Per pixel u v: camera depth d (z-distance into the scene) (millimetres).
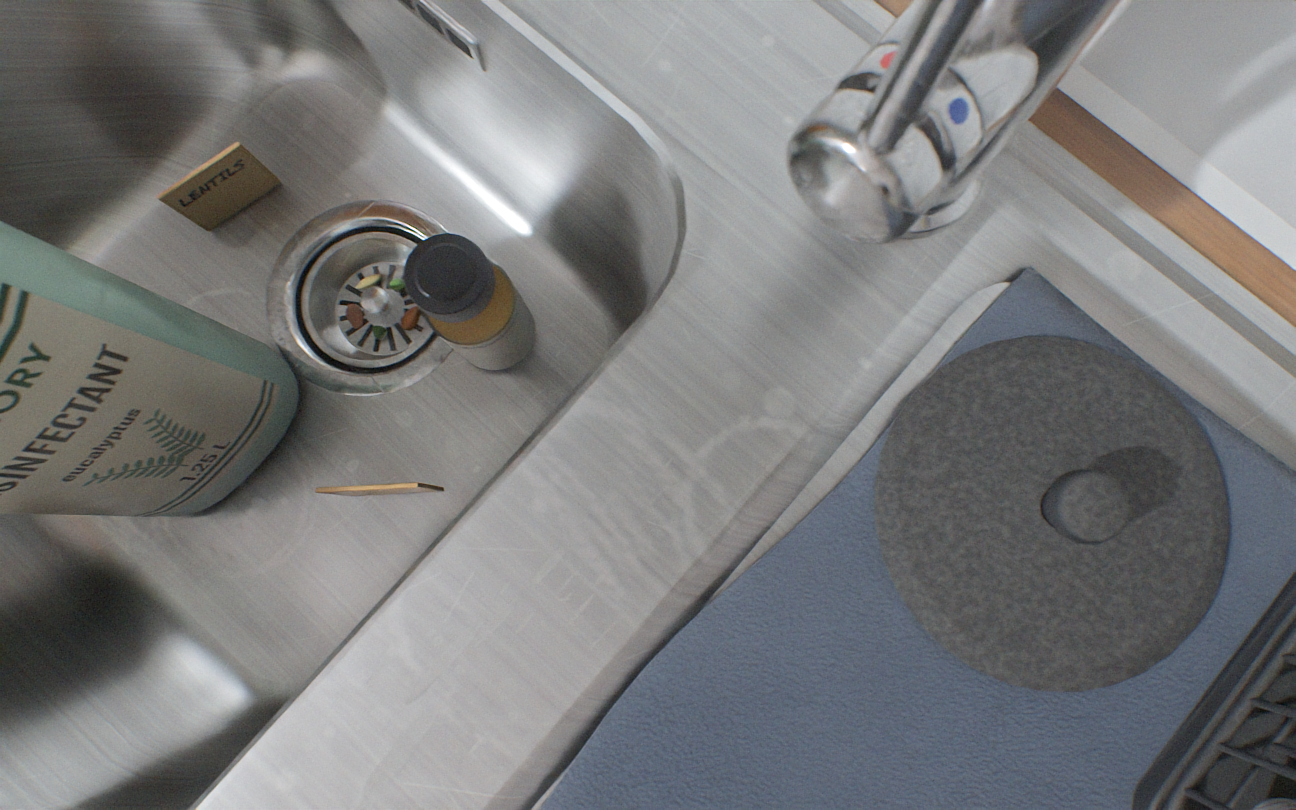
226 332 349
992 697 228
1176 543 229
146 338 279
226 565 390
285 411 385
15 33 327
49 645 327
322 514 394
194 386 311
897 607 231
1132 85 245
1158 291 246
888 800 223
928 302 245
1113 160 255
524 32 260
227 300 411
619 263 382
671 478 236
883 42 161
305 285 418
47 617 339
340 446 400
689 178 250
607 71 255
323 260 420
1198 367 243
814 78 256
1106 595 226
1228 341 244
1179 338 244
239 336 362
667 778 222
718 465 236
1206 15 211
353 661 227
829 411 239
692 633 229
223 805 220
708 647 228
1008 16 151
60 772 281
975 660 226
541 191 382
